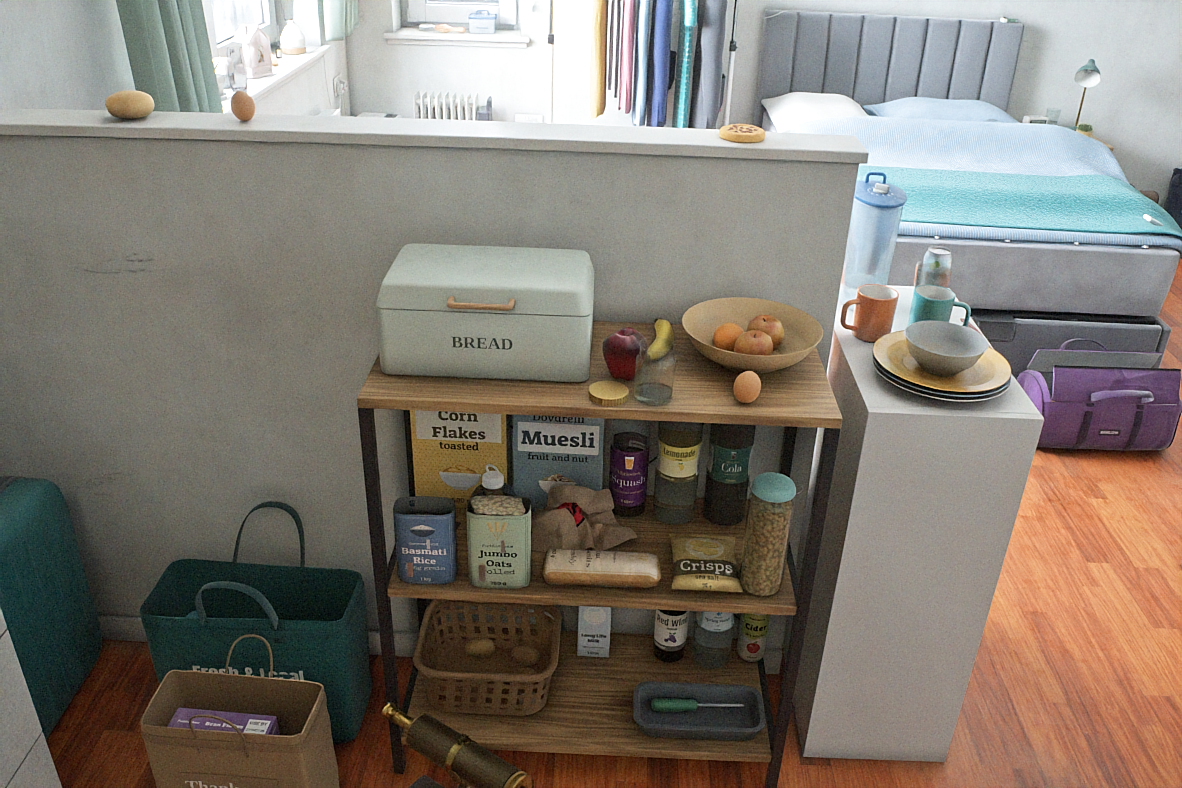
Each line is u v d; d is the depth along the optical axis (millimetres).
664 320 1888
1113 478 3173
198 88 2828
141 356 2035
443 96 5185
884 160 3979
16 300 1984
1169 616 2583
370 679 2278
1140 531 2919
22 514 1940
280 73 4062
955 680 2030
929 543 1868
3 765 1623
